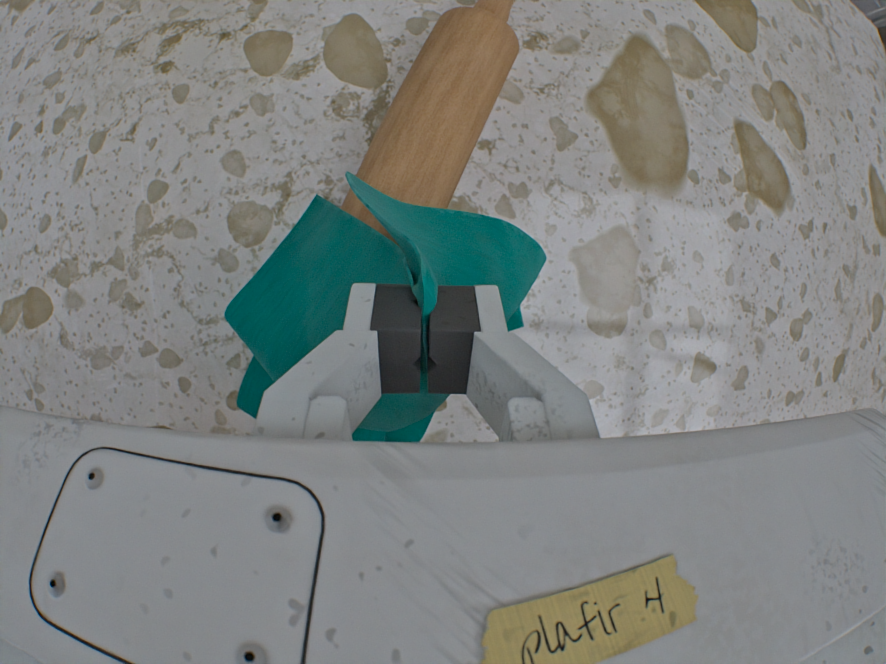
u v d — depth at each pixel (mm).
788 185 251
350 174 113
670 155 232
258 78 191
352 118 202
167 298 197
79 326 189
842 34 255
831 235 265
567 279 230
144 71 178
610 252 232
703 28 227
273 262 200
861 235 275
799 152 251
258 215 201
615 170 227
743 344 256
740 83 236
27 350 183
